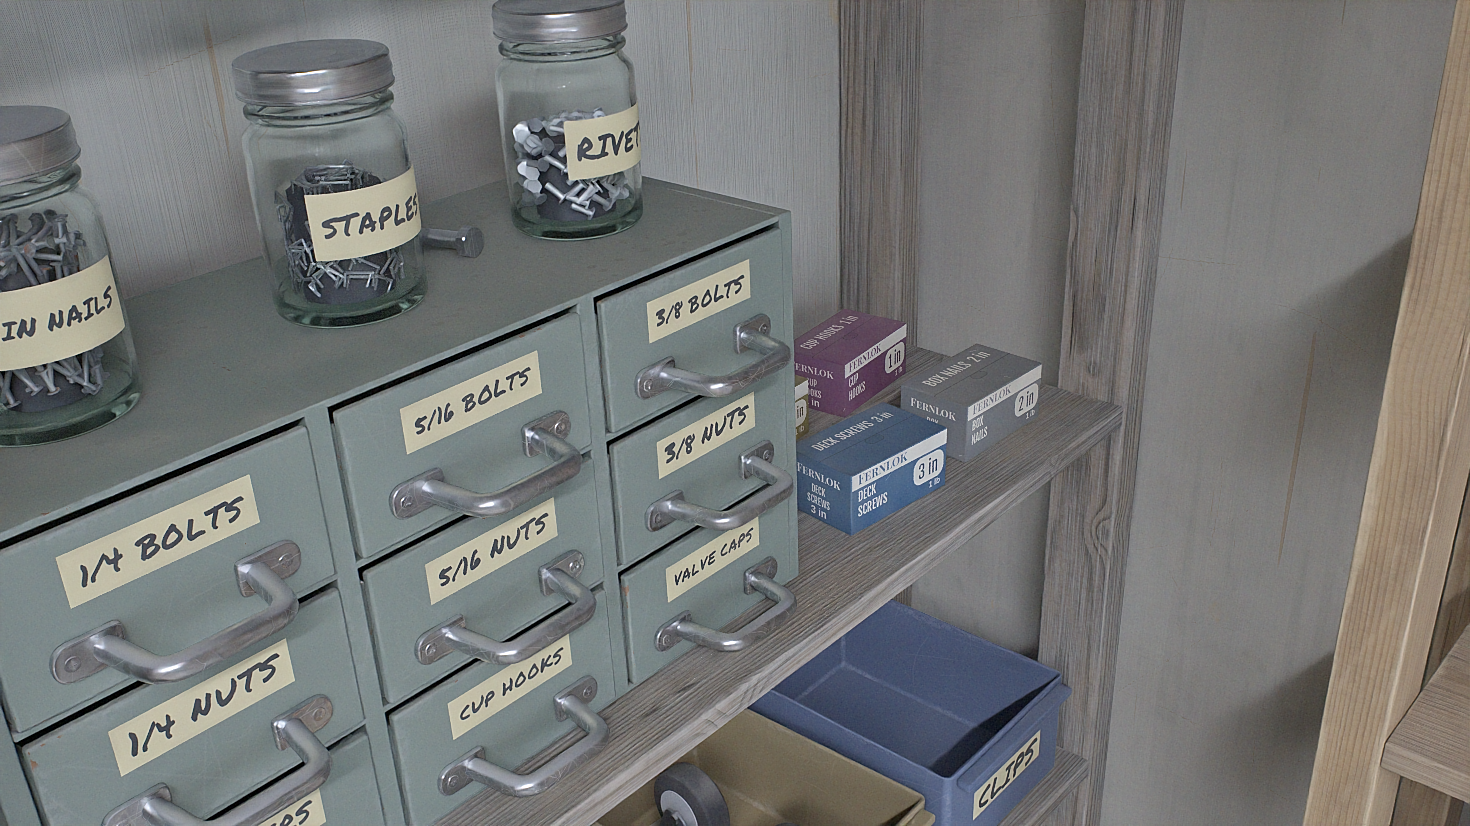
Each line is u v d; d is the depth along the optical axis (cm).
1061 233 124.2
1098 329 116.0
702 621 88.0
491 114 97.0
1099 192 111.4
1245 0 106.0
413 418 66.0
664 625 84.8
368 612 68.2
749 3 113.7
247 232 85.4
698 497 84.2
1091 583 126.1
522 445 71.9
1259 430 118.1
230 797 64.0
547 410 72.6
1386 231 105.1
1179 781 137.6
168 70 79.0
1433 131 69.9
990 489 105.4
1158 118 107.0
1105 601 125.9
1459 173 69.8
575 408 74.1
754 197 120.9
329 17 85.6
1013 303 130.4
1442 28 97.6
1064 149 121.0
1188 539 126.8
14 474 57.2
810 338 119.8
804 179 125.5
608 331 74.4
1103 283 114.2
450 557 70.2
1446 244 71.5
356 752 69.1
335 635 66.0
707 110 113.4
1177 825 139.8
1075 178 112.4
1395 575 79.8
